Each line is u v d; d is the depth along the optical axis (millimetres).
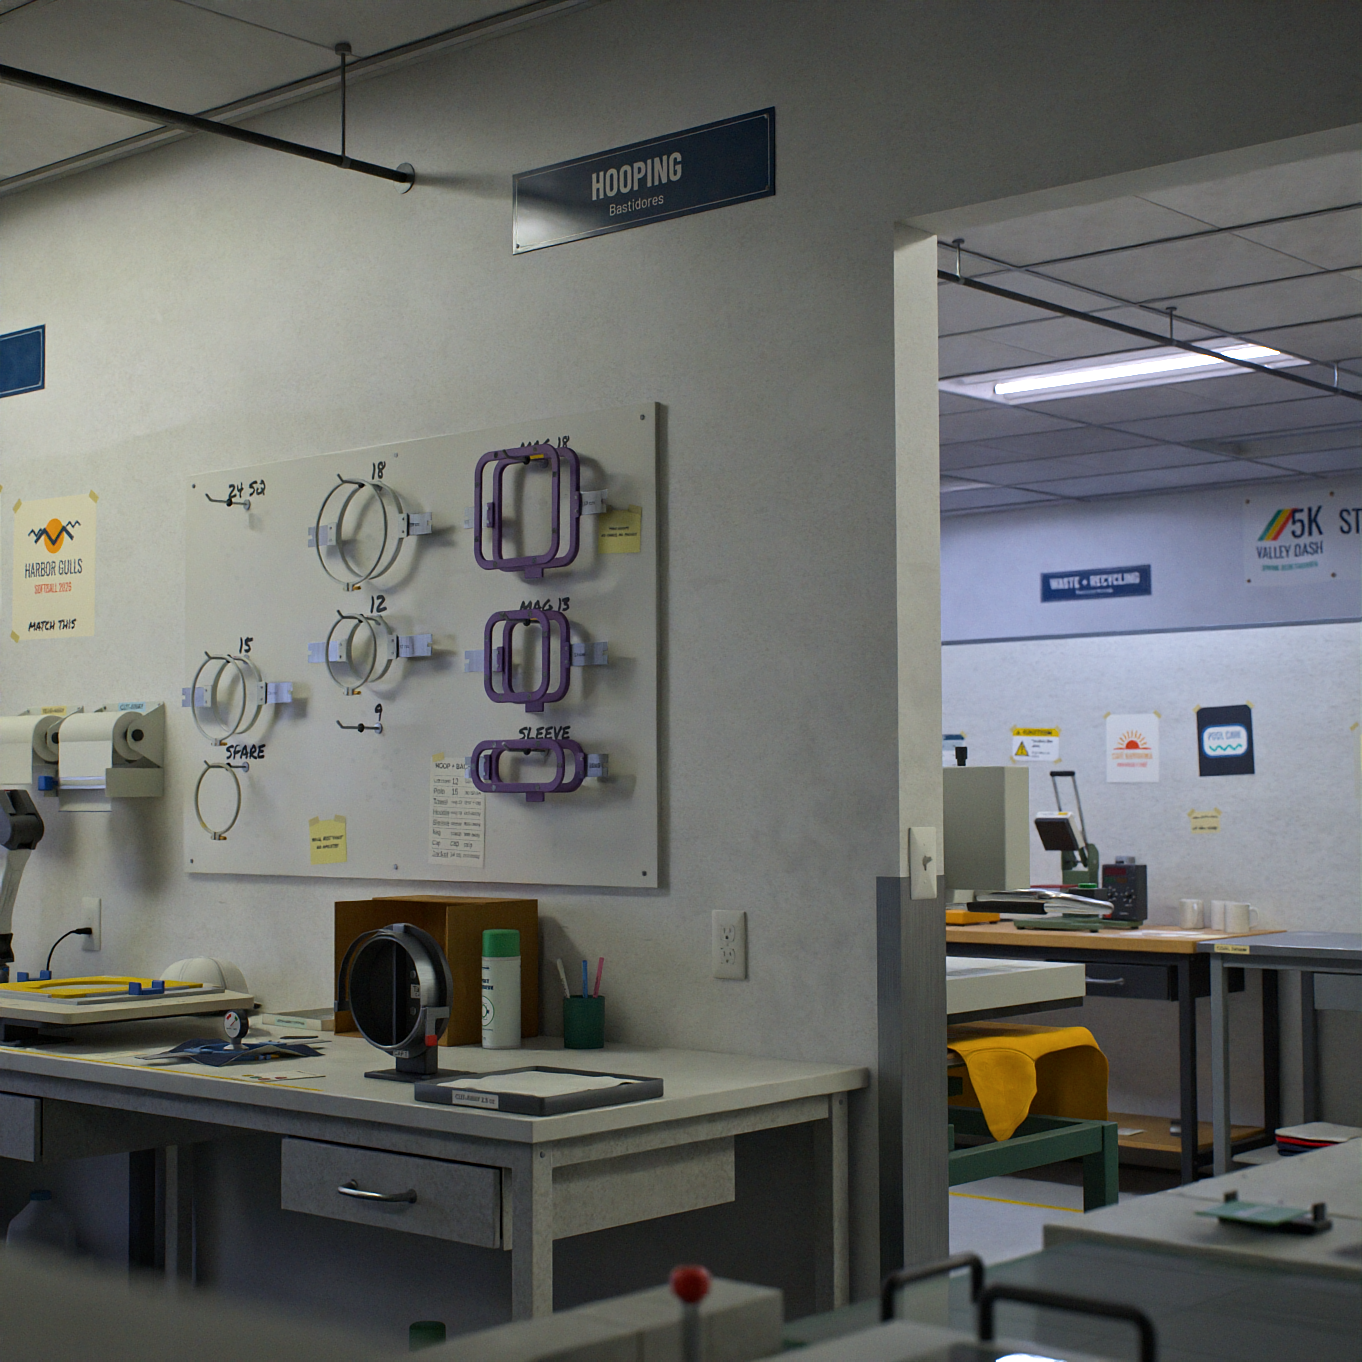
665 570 3881
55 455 5129
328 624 4453
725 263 3814
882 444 3583
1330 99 3096
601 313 4003
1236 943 6922
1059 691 8175
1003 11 3457
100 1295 386
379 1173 3242
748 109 3791
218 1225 4641
